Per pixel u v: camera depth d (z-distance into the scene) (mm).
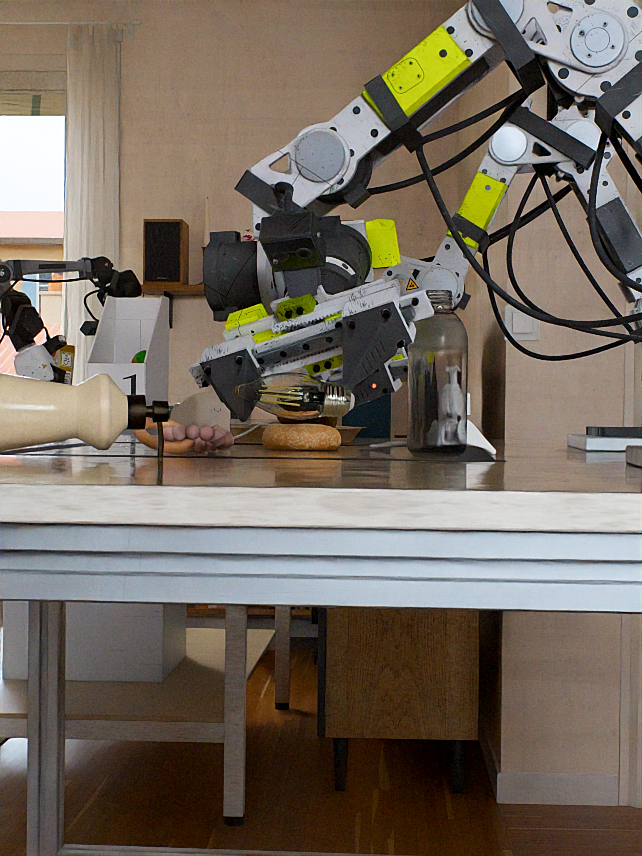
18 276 3807
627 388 3470
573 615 3488
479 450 1670
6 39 6011
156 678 3688
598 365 3478
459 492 862
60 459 1270
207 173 5985
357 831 3248
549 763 3495
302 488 870
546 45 1199
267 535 880
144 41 5988
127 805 3443
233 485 883
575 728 3492
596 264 3475
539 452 1624
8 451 1461
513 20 1201
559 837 3219
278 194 1247
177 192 5991
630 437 1704
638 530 854
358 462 1273
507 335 1920
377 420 5641
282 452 1528
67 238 5828
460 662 3555
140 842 3150
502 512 860
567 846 3153
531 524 859
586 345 3479
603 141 1255
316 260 1165
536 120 1775
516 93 1281
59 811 2328
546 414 3485
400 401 5965
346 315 1145
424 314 1151
